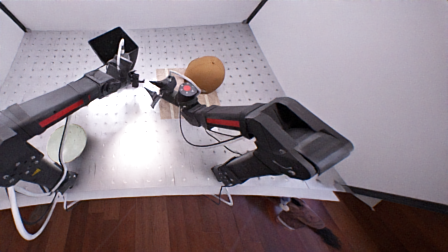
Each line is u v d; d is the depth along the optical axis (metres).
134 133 0.615
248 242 1.080
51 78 0.741
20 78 0.743
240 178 0.394
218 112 0.339
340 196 1.203
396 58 0.452
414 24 0.438
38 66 0.775
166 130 0.624
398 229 1.148
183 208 1.152
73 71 0.759
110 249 1.067
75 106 0.299
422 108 0.428
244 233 1.098
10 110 0.222
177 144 0.593
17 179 0.247
